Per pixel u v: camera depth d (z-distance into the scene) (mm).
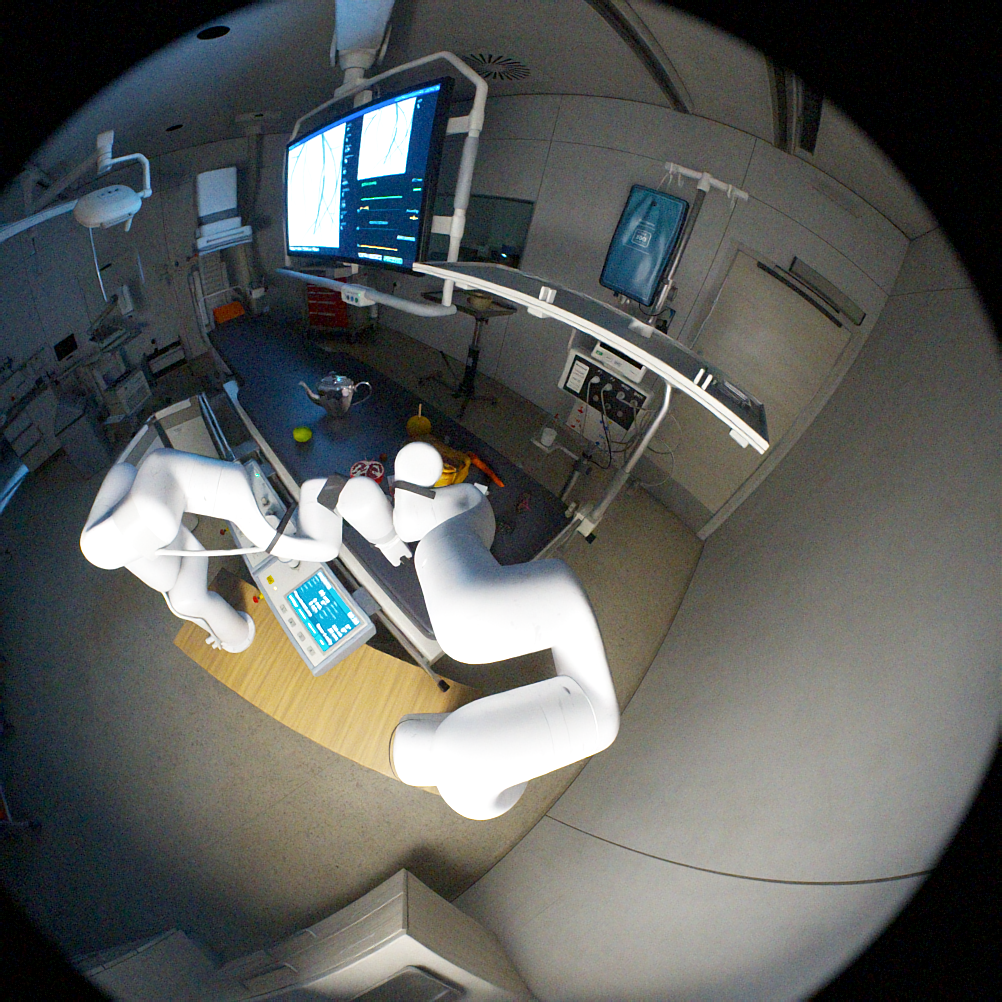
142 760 873
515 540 882
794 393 1184
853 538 518
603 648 252
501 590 257
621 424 1000
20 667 716
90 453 1636
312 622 747
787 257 705
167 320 2318
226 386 1271
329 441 1013
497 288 459
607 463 2627
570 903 482
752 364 1325
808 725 366
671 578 2007
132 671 1114
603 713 229
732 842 312
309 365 1317
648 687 1374
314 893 758
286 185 891
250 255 2515
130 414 1912
